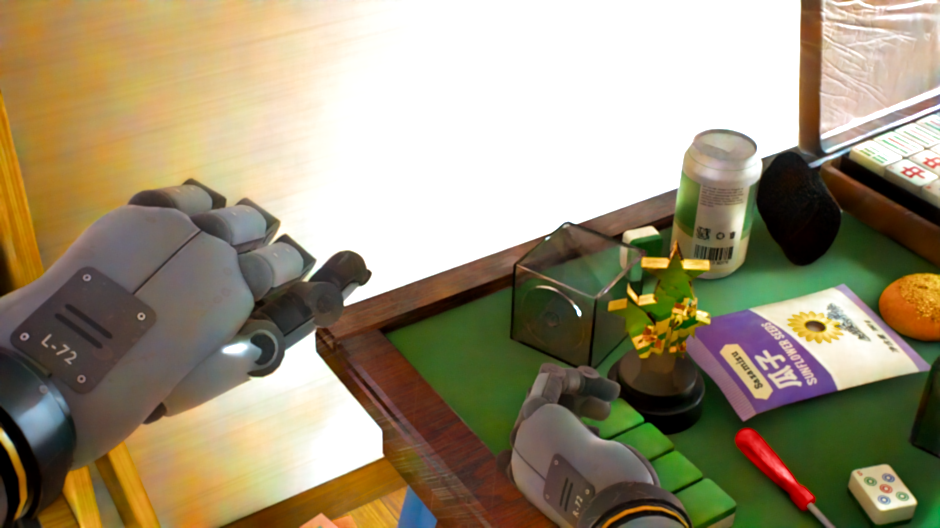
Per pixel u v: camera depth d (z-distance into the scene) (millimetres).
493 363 978
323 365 1681
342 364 979
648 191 1877
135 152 1353
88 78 1279
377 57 1467
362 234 1598
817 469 891
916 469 894
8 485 395
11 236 971
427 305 1019
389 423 929
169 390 447
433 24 1489
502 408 935
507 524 824
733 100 1878
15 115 1256
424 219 1646
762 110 1930
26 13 1209
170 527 1677
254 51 1371
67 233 1358
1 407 390
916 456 905
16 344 424
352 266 507
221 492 1697
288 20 1374
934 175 1121
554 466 726
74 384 423
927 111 1250
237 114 1400
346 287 505
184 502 1667
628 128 1779
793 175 1075
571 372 804
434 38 1500
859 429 927
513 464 765
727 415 935
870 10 1183
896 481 854
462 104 1579
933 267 1101
